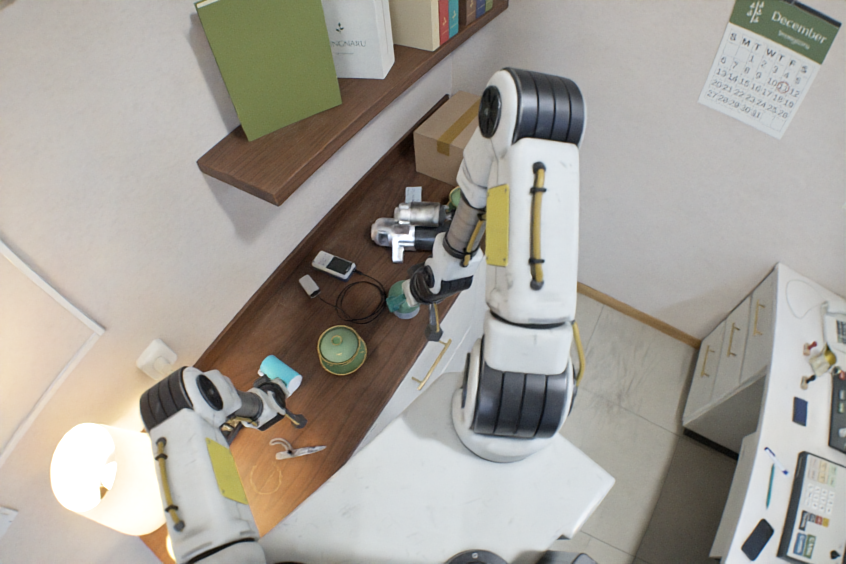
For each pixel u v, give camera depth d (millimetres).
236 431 960
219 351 1079
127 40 539
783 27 733
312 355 1071
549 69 1309
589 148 1464
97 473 726
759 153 1046
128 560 1038
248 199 965
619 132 1336
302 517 460
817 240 1082
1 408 568
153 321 855
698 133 1146
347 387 1017
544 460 474
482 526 439
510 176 355
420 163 1370
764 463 896
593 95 1288
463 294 1209
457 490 465
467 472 476
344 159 1230
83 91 518
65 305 632
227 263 996
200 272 928
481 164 429
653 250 1631
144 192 709
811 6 642
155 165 705
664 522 1464
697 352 1869
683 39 957
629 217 1588
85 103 531
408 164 1438
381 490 473
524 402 372
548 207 354
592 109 1332
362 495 471
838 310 1048
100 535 899
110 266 705
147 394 442
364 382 1021
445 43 959
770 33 770
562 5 1101
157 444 398
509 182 356
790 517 776
